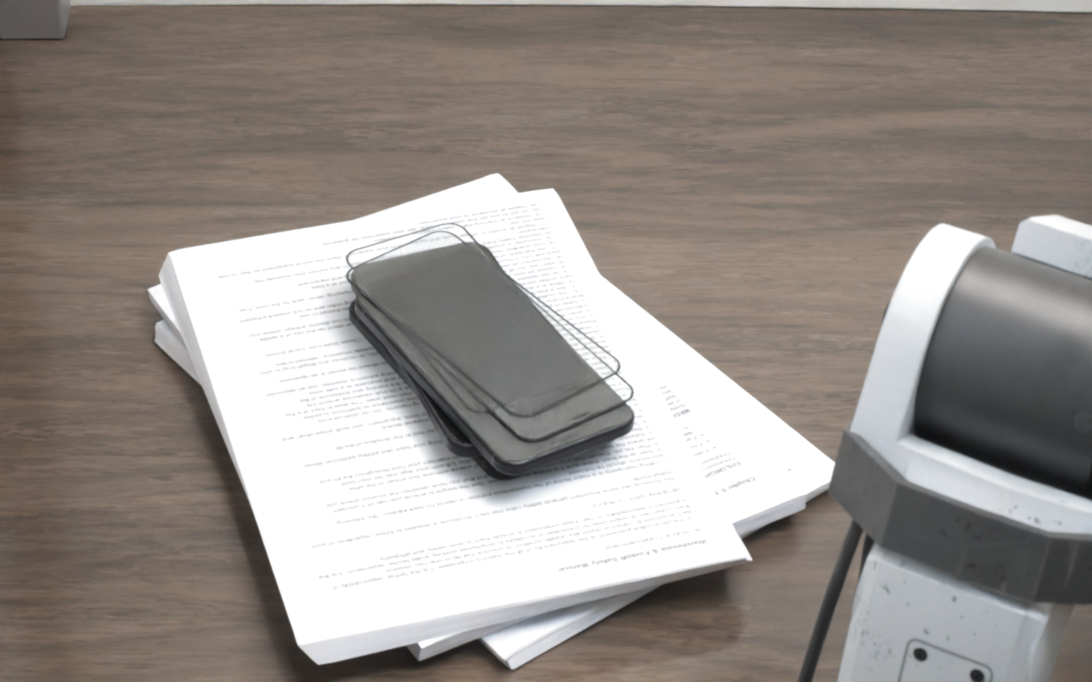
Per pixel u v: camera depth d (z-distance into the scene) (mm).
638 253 1503
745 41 1668
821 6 1699
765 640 1279
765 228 1523
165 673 1254
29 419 1387
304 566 1266
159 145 1573
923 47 1668
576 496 1307
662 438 1341
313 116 1597
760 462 1344
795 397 1413
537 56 1650
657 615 1290
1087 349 737
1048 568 718
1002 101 1626
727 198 1544
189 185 1543
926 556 731
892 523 734
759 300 1474
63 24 1652
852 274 1493
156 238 1505
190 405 1398
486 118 1599
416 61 1643
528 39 1664
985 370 745
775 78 1638
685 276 1489
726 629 1284
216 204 1530
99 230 1510
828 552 1325
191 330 1400
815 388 1419
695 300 1473
